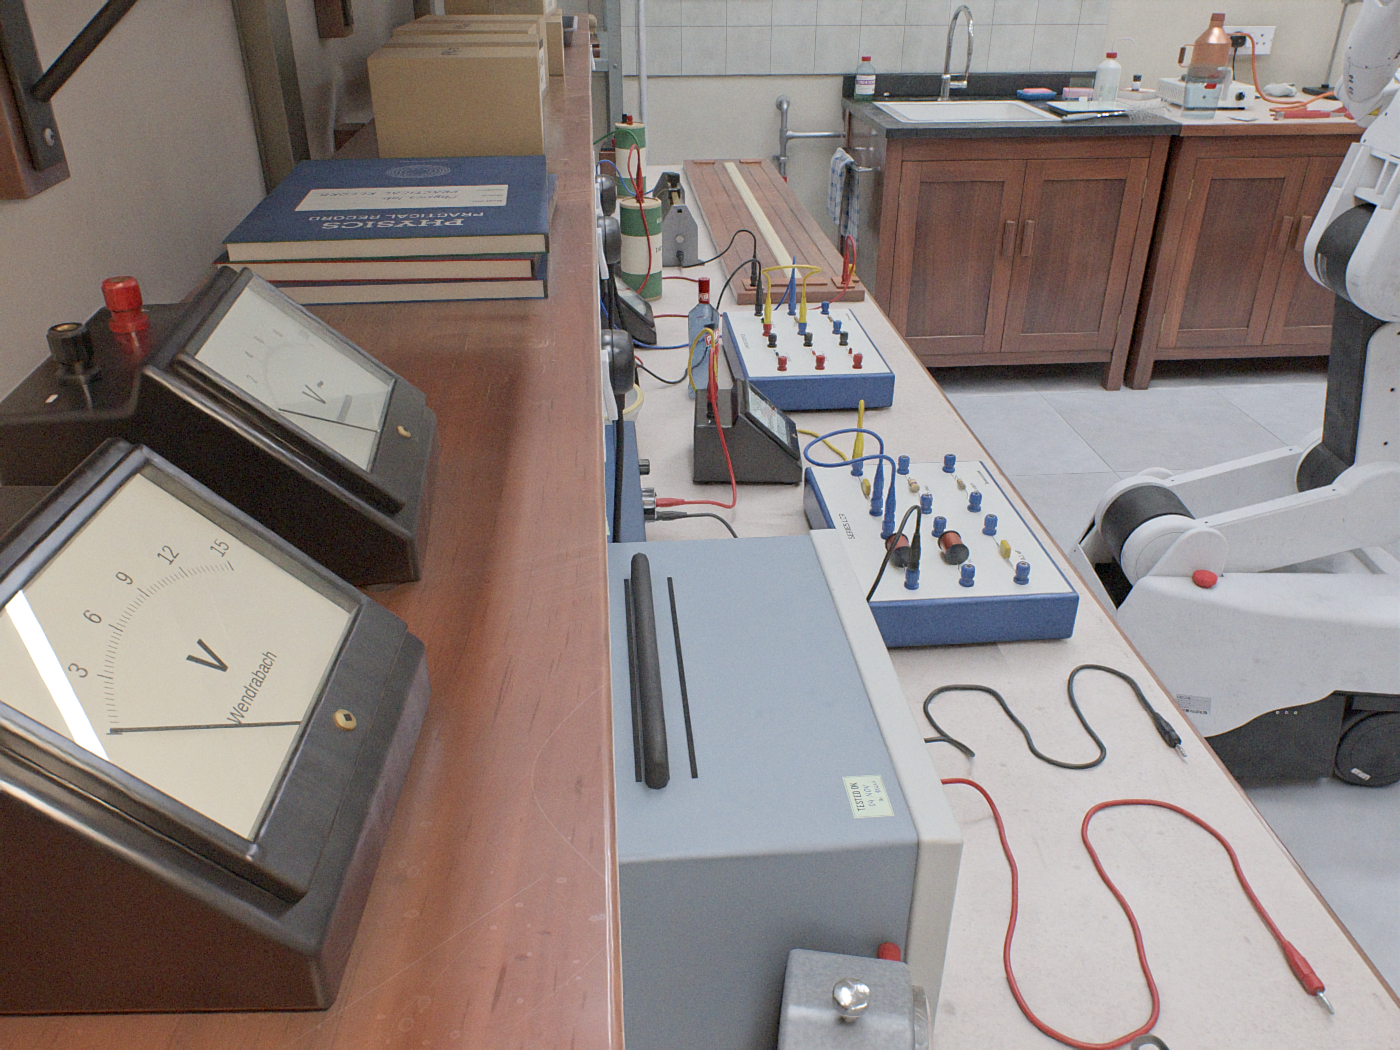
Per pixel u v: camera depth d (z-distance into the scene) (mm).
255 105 905
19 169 487
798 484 1230
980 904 708
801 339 1499
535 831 278
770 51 3718
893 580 955
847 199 3662
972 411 3592
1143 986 654
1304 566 2152
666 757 562
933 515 1059
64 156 528
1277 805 2002
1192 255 3547
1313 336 3723
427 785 293
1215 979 658
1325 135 3403
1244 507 1967
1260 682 1921
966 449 1312
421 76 995
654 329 1614
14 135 483
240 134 875
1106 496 2127
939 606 928
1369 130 1801
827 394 1392
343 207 712
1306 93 3889
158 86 714
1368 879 1848
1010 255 3472
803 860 532
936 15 3711
